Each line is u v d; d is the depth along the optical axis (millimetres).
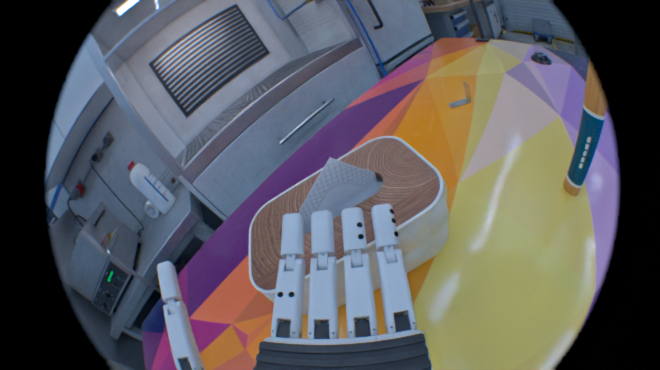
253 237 243
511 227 183
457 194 254
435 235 189
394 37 853
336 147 471
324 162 452
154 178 585
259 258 214
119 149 708
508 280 149
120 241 490
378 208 137
